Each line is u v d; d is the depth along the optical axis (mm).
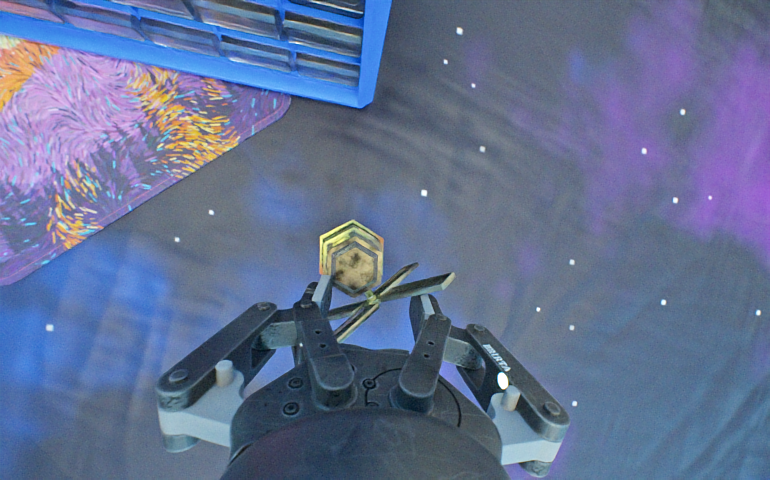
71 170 270
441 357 113
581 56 328
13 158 264
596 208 341
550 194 333
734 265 369
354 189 305
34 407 280
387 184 309
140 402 291
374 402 95
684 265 360
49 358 279
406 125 308
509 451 96
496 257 329
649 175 347
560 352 346
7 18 245
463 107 315
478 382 138
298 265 303
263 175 293
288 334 140
